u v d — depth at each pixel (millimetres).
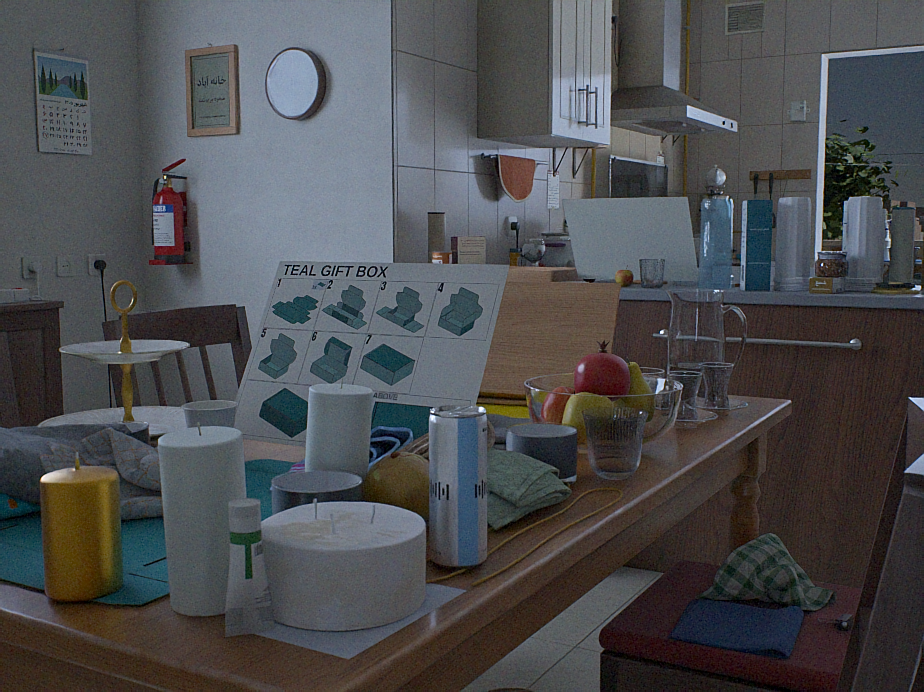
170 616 887
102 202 4066
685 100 5089
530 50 3962
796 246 3056
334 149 3732
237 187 3979
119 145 4125
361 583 849
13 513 1173
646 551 3271
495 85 4051
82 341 4017
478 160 4136
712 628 1589
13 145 3707
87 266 4019
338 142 3720
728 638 1549
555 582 1208
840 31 5909
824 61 6048
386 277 1551
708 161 6361
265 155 3895
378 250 3677
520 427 1405
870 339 2875
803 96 6044
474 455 989
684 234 3215
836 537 2972
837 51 5930
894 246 3070
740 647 1516
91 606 911
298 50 3724
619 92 5313
